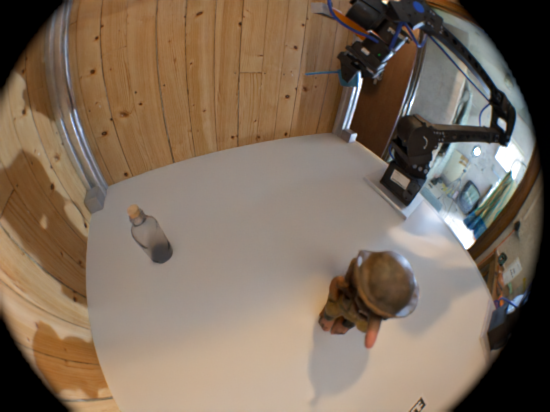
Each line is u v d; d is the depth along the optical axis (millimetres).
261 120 432
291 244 272
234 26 231
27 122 63
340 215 319
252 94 369
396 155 343
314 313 200
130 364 118
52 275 102
